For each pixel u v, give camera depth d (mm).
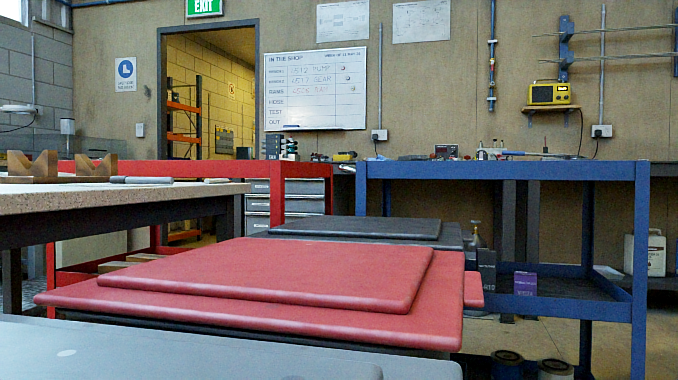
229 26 3657
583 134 2986
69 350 266
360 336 339
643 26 2783
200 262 530
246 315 371
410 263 531
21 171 888
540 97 2935
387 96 3328
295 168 1269
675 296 2870
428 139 3257
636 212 1042
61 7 3970
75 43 4070
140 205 746
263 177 1170
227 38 6112
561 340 2192
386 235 808
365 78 3348
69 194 570
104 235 3602
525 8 3060
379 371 245
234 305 398
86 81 4049
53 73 3900
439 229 892
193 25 3745
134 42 3902
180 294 433
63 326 341
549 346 2115
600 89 2944
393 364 277
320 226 898
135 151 3930
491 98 3097
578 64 2983
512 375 1299
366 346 342
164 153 3904
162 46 3859
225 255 576
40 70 3777
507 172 1118
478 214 3178
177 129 5620
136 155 3928
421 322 355
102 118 4013
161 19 3824
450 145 2938
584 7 2964
